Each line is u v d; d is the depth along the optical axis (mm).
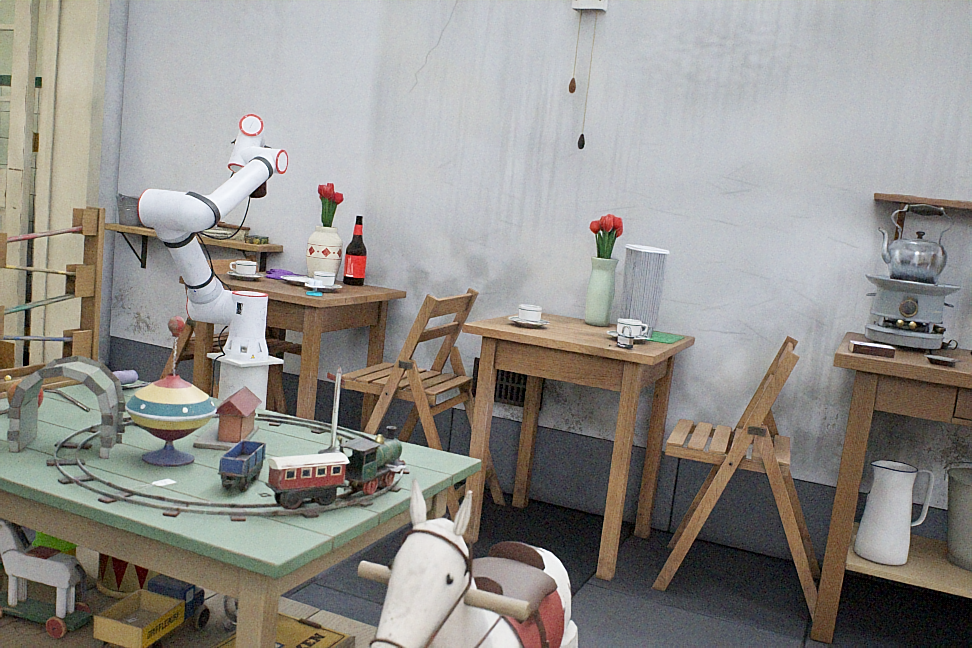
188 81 4208
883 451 3160
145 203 2781
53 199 4336
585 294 3540
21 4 4278
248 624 1386
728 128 3275
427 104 3737
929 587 2609
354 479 1566
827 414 3224
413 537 1128
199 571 1431
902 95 3041
